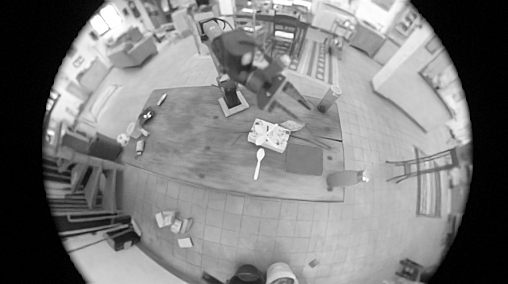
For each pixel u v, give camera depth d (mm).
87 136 1470
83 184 901
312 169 530
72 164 692
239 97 629
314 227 1122
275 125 548
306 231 1112
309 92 1647
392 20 1067
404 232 969
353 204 1179
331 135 585
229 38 157
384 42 1636
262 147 563
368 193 1210
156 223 1092
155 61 2072
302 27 1337
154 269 752
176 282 750
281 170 533
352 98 1662
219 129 589
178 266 942
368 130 1483
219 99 626
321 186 510
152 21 2710
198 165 535
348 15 1721
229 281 768
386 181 1241
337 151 559
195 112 622
